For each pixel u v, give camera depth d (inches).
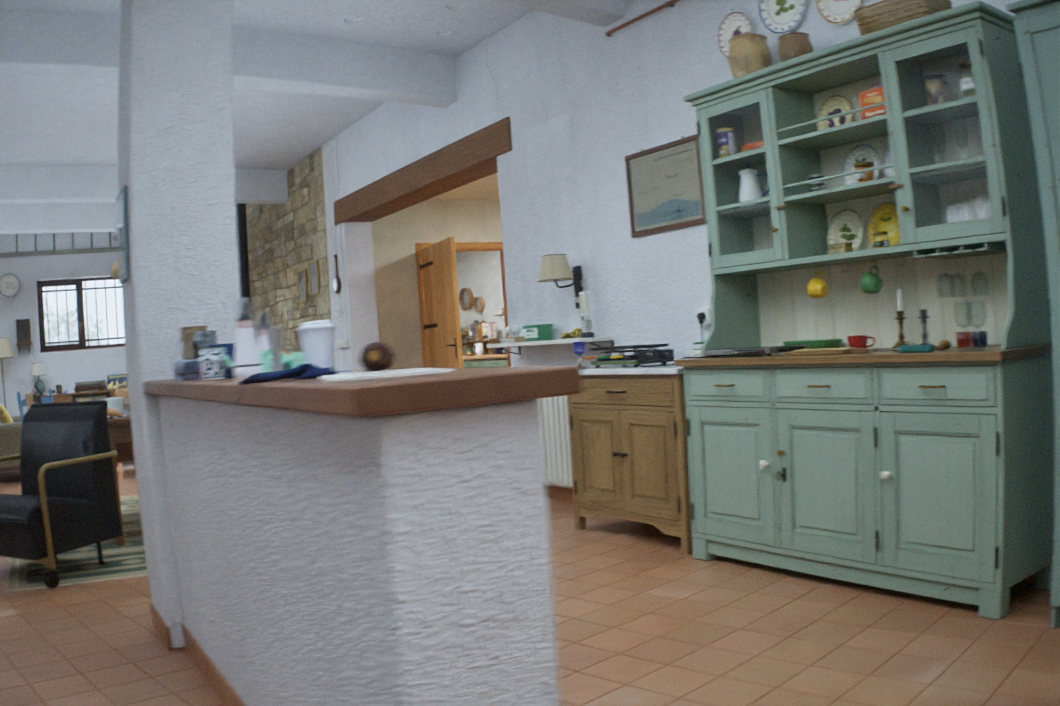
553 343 212.15
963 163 114.61
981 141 122.14
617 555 168.32
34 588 159.47
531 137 230.40
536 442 57.28
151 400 122.60
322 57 233.39
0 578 167.26
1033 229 113.02
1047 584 114.89
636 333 200.70
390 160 306.42
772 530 143.40
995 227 111.24
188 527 110.57
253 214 461.95
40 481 159.66
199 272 126.16
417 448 53.22
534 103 227.86
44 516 159.88
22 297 447.42
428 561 53.49
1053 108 94.48
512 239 242.32
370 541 54.90
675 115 183.08
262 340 108.22
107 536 177.35
